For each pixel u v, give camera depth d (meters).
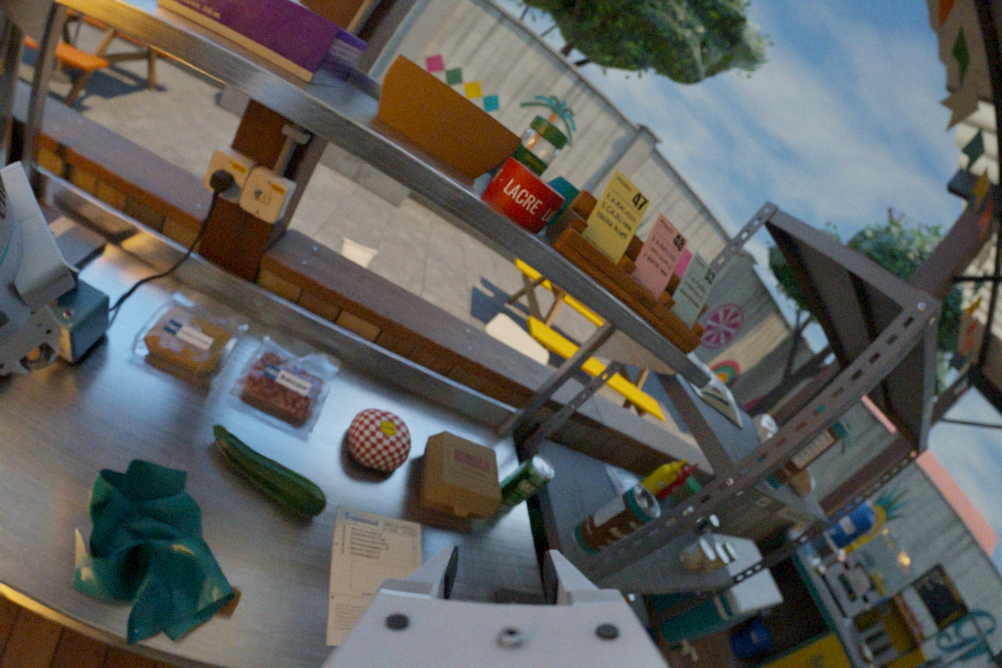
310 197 3.102
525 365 1.018
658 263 0.492
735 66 5.198
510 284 4.889
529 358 1.067
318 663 0.339
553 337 3.031
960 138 0.895
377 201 4.073
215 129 2.820
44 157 0.415
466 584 0.558
